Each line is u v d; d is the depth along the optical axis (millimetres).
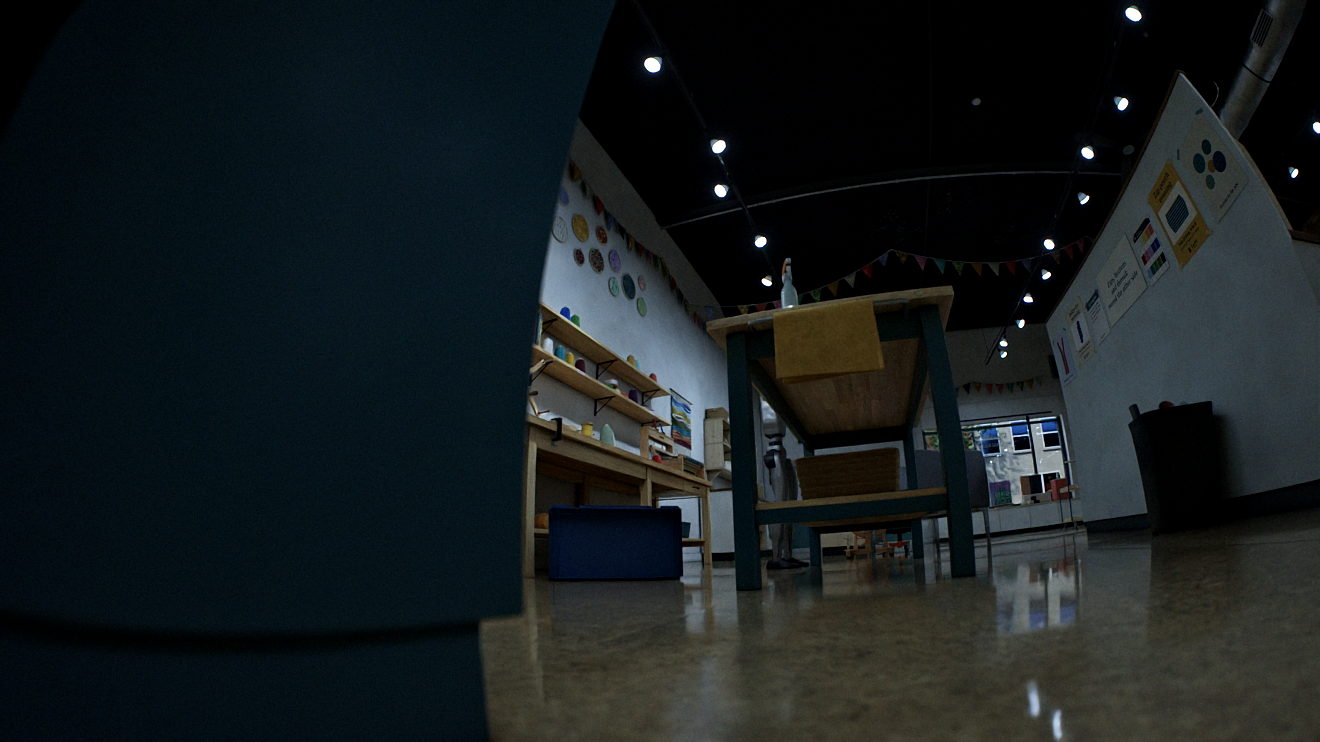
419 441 205
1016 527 7120
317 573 139
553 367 3087
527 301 297
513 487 273
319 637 139
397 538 185
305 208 131
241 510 108
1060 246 5483
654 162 4408
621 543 1959
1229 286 1000
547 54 301
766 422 2926
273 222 116
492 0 220
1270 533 554
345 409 163
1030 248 5691
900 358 1741
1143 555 843
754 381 1712
